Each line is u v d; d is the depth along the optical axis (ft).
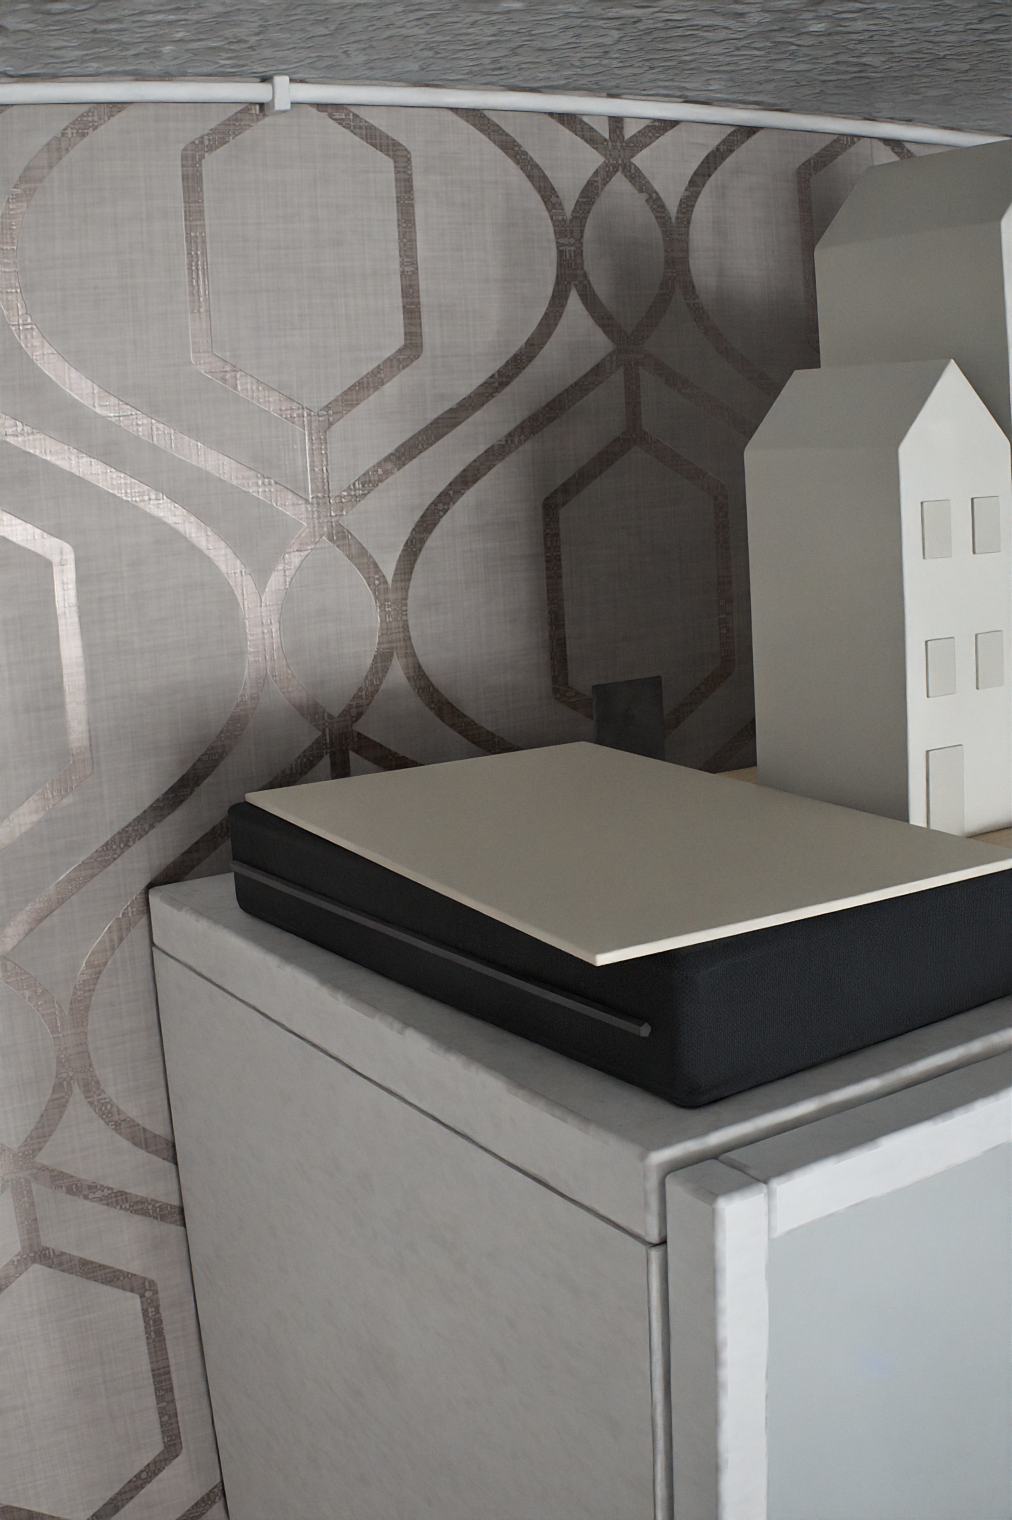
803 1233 1.108
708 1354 1.085
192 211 1.841
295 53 1.752
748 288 2.240
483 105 1.984
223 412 1.889
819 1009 1.222
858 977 1.240
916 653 1.508
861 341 1.702
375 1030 1.433
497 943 1.330
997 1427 1.249
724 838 1.426
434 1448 1.462
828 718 1.612
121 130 1.786
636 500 2.184
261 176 1.877
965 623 1.532
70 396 1.797
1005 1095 1.188
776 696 1.679
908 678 1.508
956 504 1.512
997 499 1.529
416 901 1.427
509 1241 1.286
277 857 1.644
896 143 2.350
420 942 1.414
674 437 2.204
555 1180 1.214
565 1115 1.193
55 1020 1.865
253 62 1.777
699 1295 1.086
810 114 2.265
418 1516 1.517
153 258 1.825
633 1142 1.132
